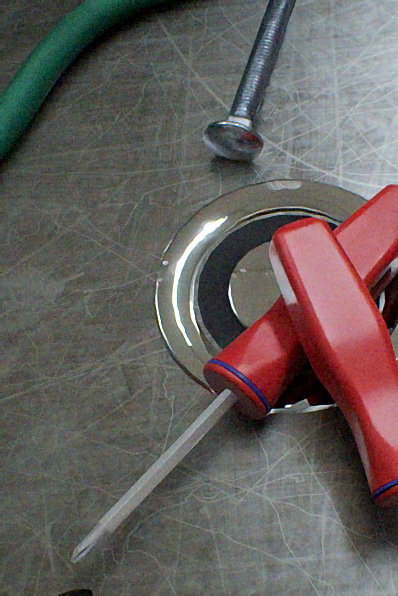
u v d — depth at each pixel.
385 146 0.560
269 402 0.503
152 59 0.583
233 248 0.546
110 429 0.521
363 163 0.558
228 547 0.501
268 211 0.551
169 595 0.495
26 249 0.552
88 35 0.577
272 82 0.575
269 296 0.534
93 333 0.536
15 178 0.564
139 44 0.586
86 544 0.486
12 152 0.569
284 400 0.520
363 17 0.585
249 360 0.501
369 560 0.496
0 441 0.521
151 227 0.552
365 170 0.557
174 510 0.507
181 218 0.553
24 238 0.553
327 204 0.550
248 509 0.506
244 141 0.546
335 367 0.480
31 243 0.552
